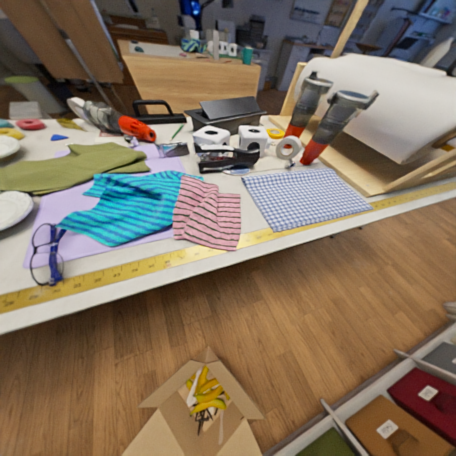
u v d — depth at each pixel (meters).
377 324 0.964
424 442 0.516
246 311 0.928
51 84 1.765
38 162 0.314
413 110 0.277
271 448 0.641
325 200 0.344
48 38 0.851
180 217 0.252
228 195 0.311
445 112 0.252
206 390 0.664
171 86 1.146
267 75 3.804
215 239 0.252
